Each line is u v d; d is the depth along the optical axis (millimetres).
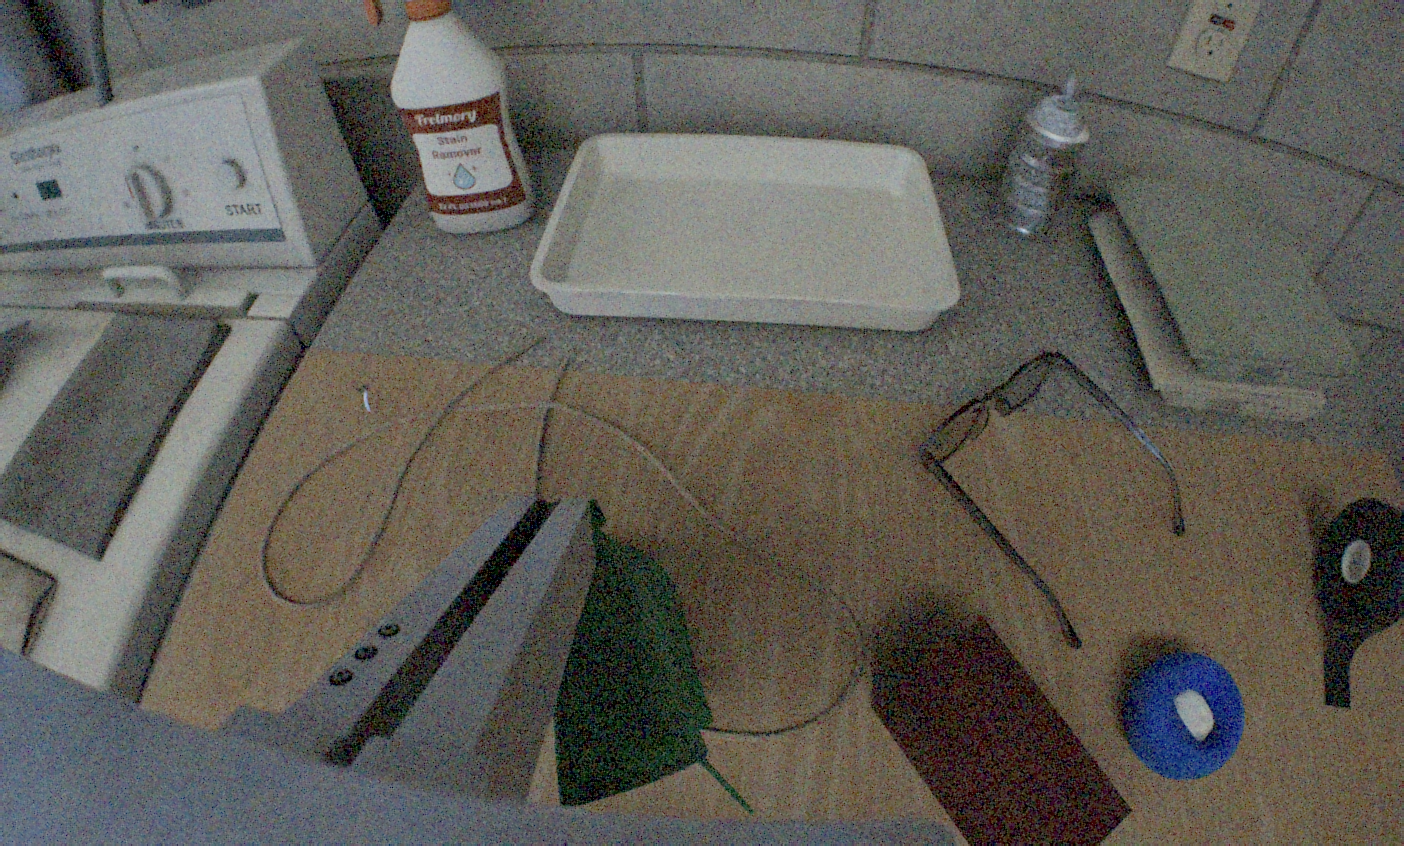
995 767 242
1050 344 463
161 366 439
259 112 410
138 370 436
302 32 524
